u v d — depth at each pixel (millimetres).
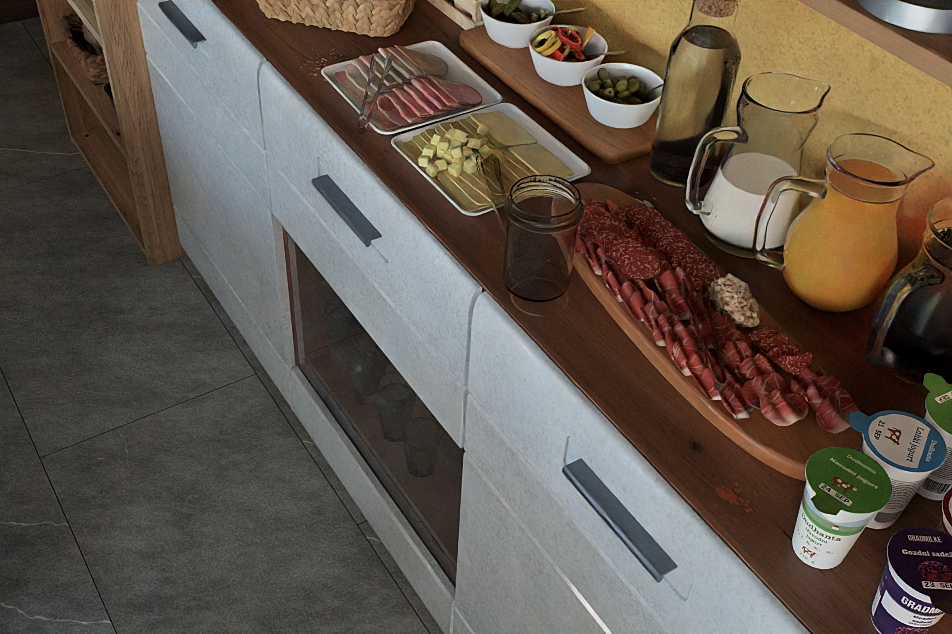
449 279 1274
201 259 2337
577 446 1146
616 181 1408
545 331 1189
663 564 1051
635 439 1078
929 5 854
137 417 2138
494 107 1504
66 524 1942
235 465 2060
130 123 2223
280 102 1562
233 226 2016
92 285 2421
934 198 1234
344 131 1465
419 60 1579
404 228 1338
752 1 1369
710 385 1094
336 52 1623
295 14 1666
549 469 1213
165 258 2483
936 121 1196
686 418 1103
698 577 1017
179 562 1894
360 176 1407
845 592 956
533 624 1415
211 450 2085
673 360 1133
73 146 2819
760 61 1393
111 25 2073
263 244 1886
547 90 1532
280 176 1676
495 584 1484
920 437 960
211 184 2048
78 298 2387
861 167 1169
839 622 933
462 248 1290
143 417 2140
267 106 1614
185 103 2016
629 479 1068
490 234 1313
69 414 2136
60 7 2584
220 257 2185
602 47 1534
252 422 2143
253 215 1877
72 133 2799
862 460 937
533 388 1178
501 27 1568
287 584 1872
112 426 2118
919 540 890
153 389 2196
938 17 854
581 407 1114
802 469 1036
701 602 1028
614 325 1202
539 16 1593
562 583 1290
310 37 1653
